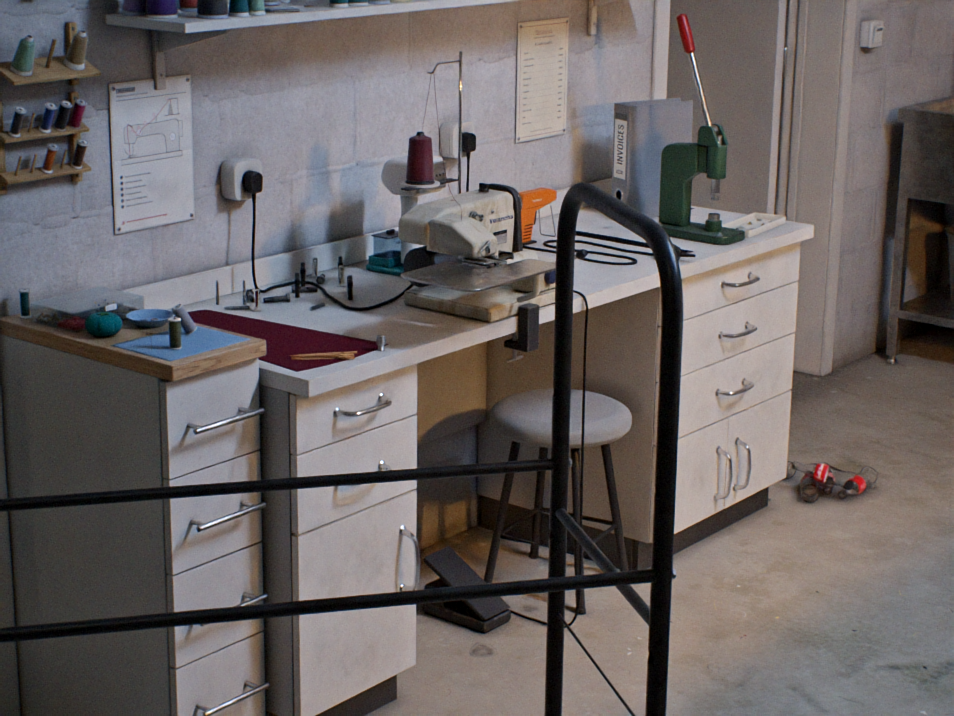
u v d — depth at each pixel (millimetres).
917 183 6274
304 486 2888
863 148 6293
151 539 3407
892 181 6511
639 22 5102
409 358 3624
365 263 4332
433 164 3988
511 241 4029
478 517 4933
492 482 4856
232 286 4029
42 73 3470
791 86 6177
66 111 3539
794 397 6095
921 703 3951
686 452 4604
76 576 3575
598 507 4650
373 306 3919
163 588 3414
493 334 3826
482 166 4670
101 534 3498
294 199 4156
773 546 4813
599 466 4621
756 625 4329
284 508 3519
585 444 4284
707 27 6328
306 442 3485
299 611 2421
